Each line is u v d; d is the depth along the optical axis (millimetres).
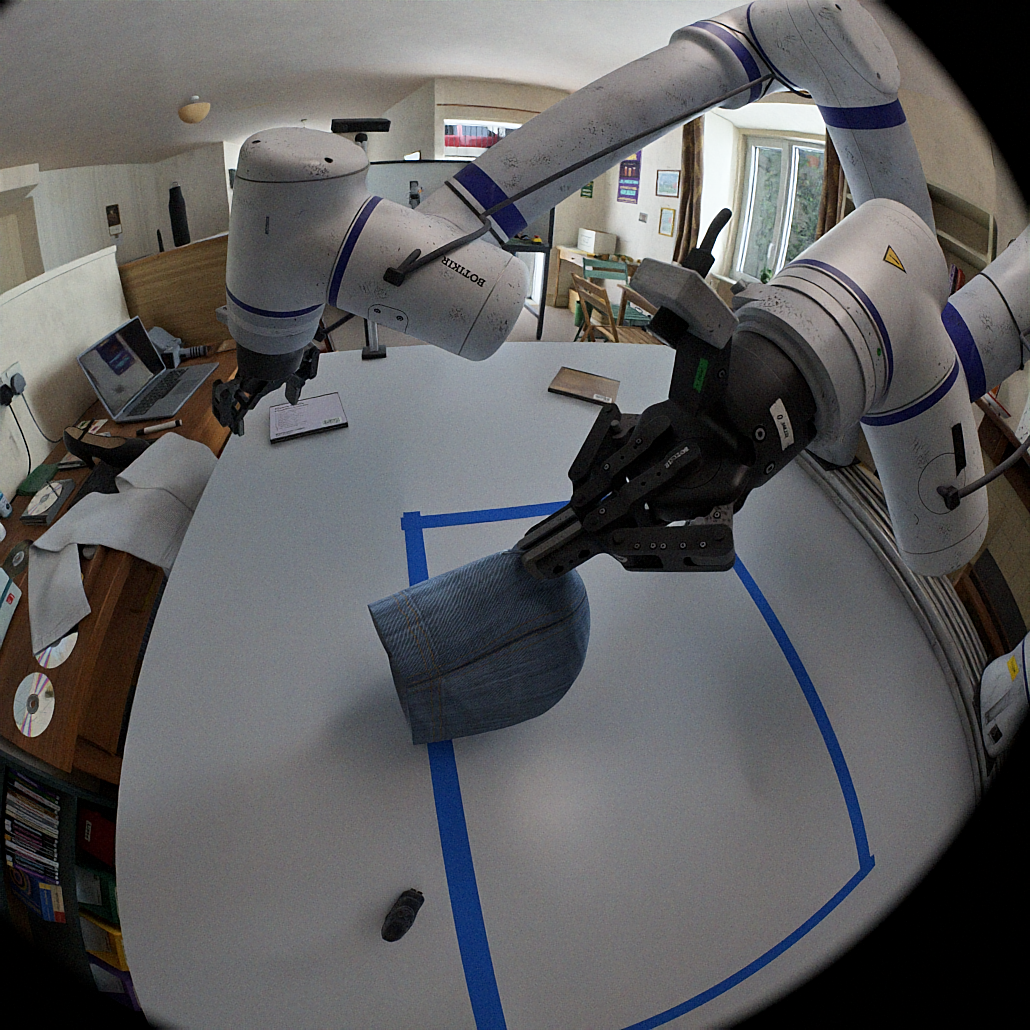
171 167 3843
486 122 2944
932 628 230
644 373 894
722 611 379
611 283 3757
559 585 222
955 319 104
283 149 191
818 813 145
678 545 148
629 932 121
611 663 348
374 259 252
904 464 125
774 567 419
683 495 162
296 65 1852
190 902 127
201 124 2731
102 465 738
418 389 803
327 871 188
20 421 673
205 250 1176
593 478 204
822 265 123
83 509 599
